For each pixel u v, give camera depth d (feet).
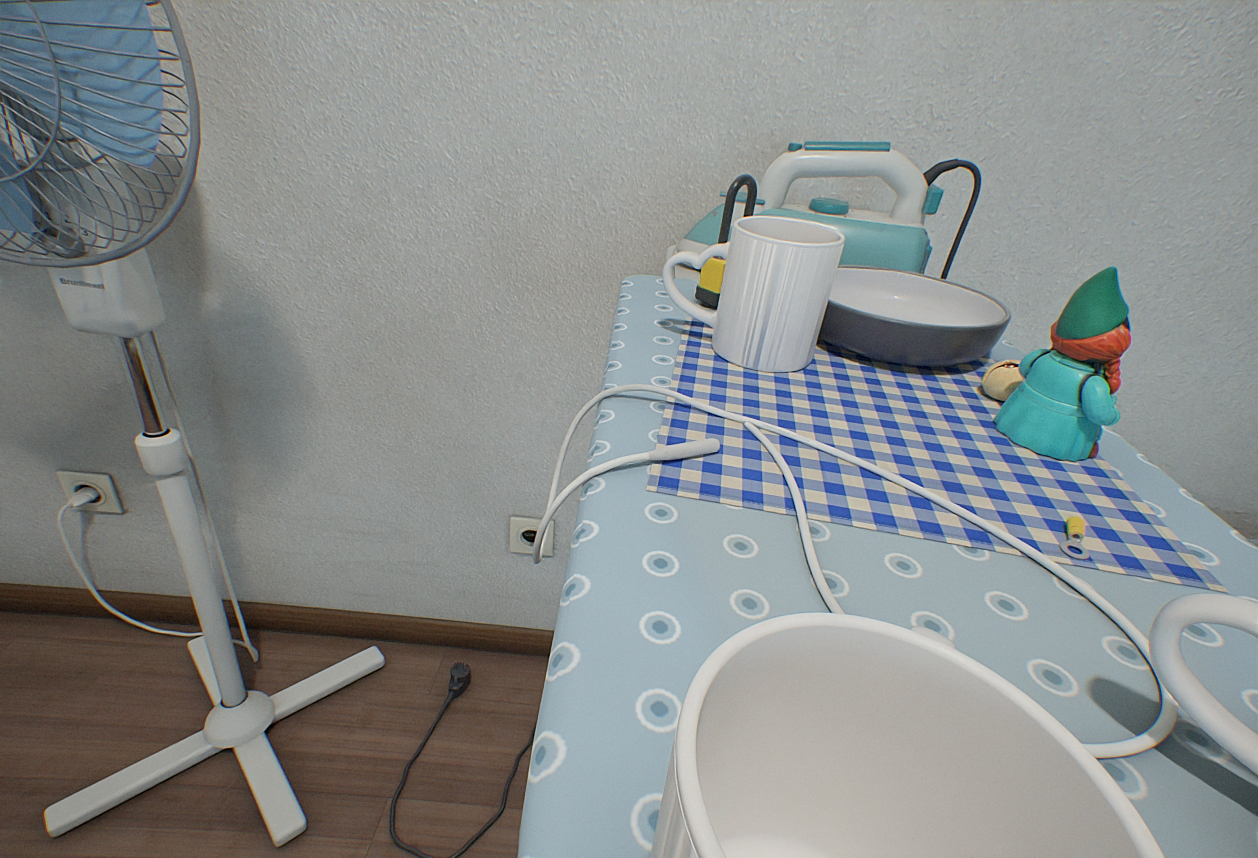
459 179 2.997
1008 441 1.501
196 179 3.068
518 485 3.835
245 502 3.989
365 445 3.745
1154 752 0.847
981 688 0.490
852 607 0.997
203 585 3.249
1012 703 0.475
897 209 2.494
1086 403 1.381
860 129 2.825
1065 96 2.749
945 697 0.512
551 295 3.244
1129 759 0.834
